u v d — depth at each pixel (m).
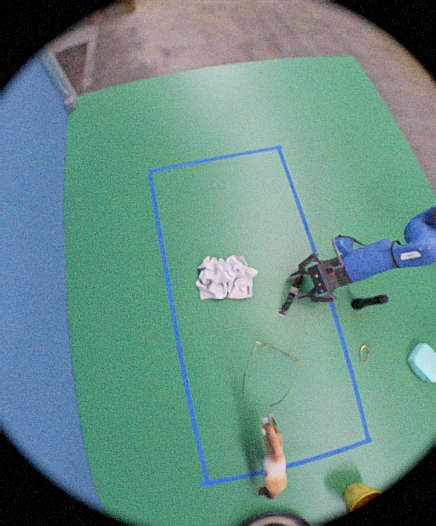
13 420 0.396
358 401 0.626
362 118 0.879
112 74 2.105
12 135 0.557
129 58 2.165
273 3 2.459
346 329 0.678
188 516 0.548
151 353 0.665
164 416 0.622
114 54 2.193
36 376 0.507
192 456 0.594
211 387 0.641
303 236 0.752
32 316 0.544
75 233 0.759
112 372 0.651
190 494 0.567
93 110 0.897
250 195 0.790
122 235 0.756
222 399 0.633
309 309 0.694
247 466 0.587
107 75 2.103
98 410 0.624
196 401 0.632
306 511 0.547
